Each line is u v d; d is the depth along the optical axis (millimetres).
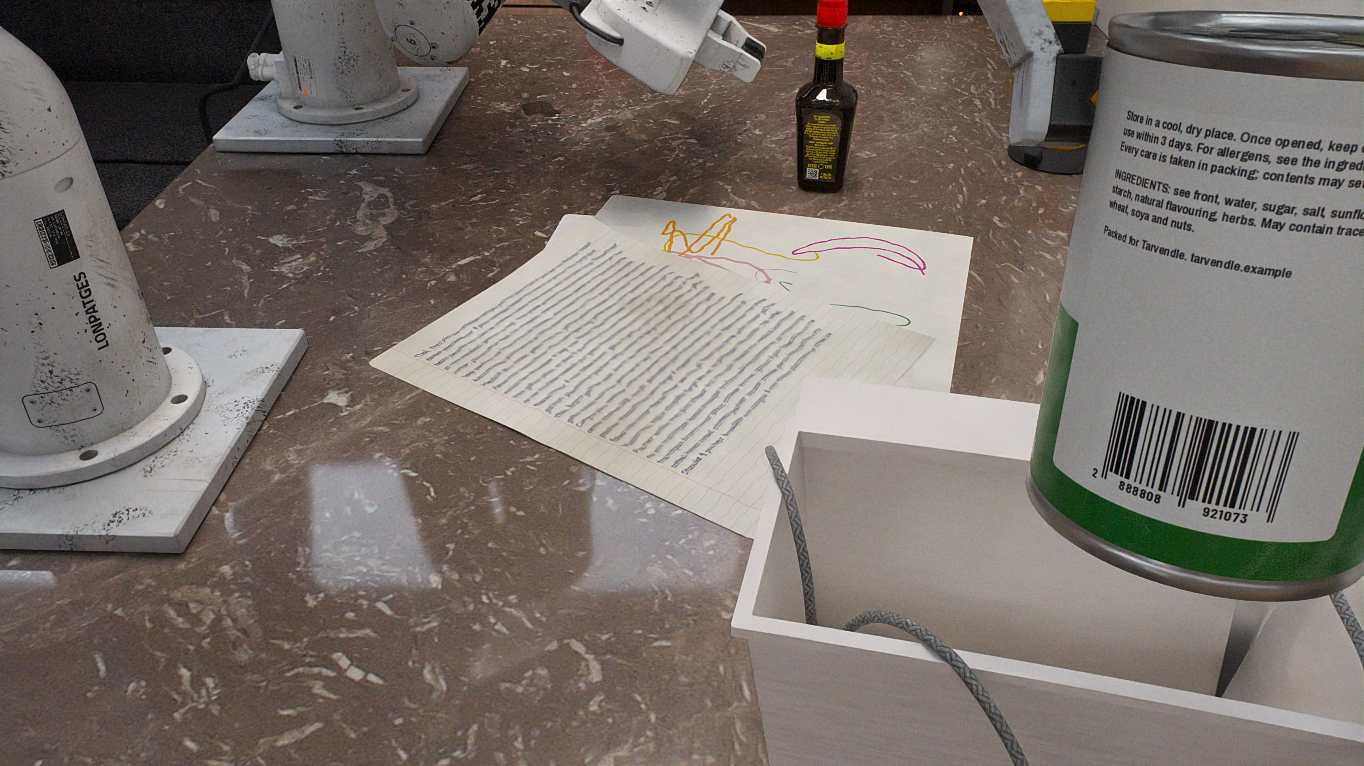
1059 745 327
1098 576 407
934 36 1145
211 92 973
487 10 806
